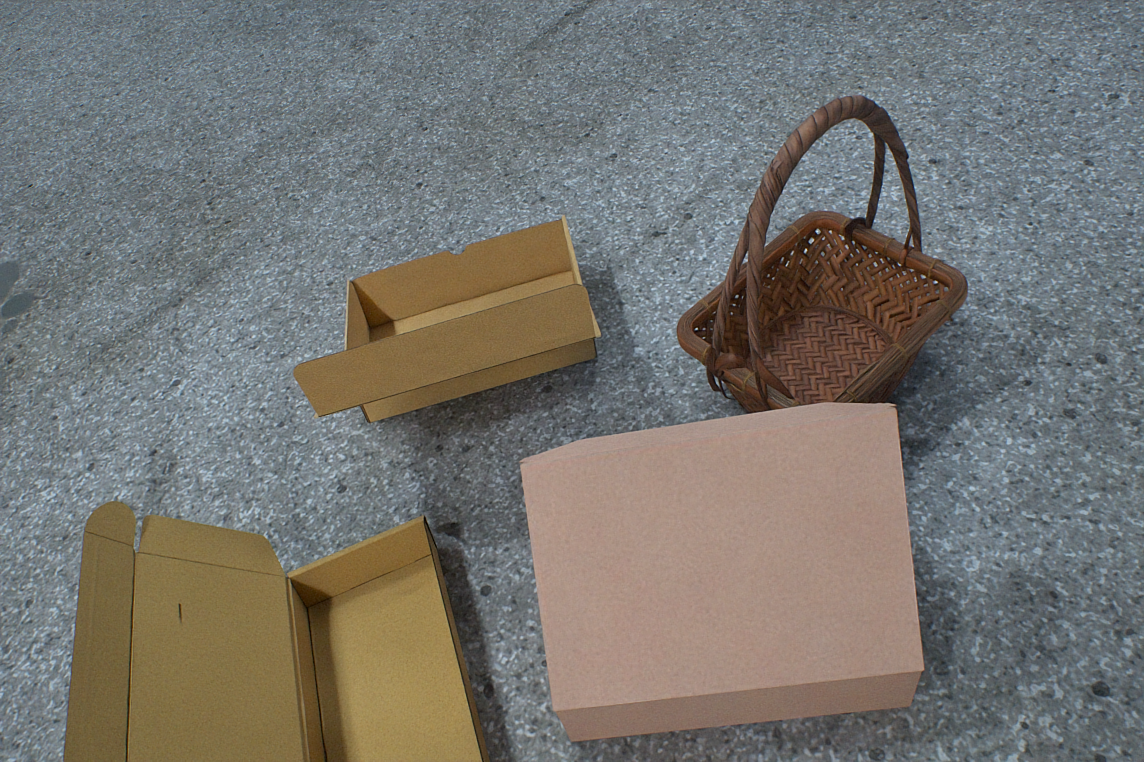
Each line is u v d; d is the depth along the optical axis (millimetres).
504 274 960
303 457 872
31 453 961
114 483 904
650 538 569
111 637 601
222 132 1350
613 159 1090
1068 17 1084
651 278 935
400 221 1099
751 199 985
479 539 765
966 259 859
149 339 1049
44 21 1833
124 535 664
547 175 1097
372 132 1256
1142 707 572
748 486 559
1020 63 1044
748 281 662
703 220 979
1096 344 762
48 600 821
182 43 1606
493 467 813
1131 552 639
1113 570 633
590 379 859
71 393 1014
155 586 651
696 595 568
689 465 562
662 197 1021
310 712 666
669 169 1053
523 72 1277
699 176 1032
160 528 690
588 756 625
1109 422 711
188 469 894
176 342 1035
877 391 720
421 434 859
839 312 833
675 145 1082
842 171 984
